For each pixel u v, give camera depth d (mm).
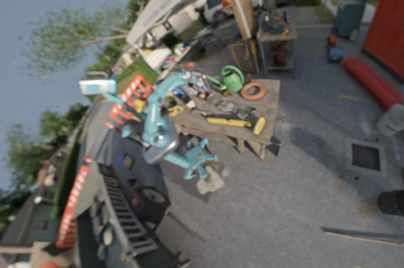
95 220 1399
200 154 1710
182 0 2991
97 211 1613
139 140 1068
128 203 1291
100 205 1675
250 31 1748
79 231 1236
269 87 1050
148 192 1741
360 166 733
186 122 1387
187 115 1443
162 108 1780
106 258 1056
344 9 997
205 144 1930
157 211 1226
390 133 534
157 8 1456
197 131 1922
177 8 3237
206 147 1994
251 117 999
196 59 4222
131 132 999
